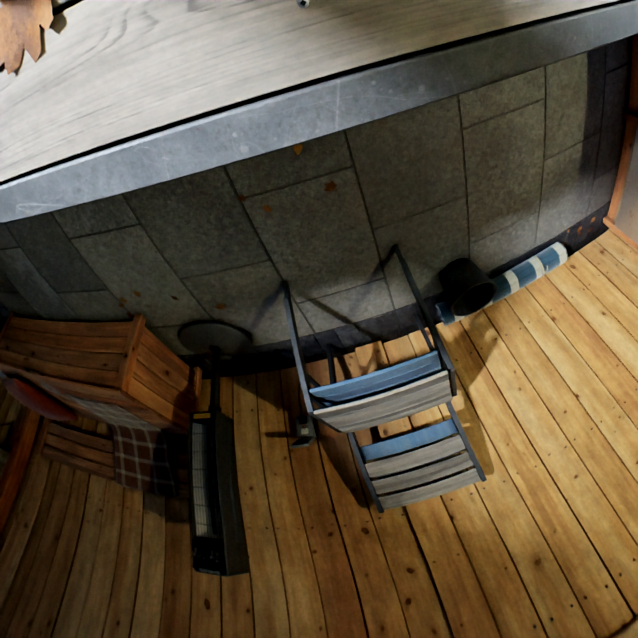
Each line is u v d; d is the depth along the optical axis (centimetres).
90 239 94.3
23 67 14.1
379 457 74.3
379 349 134.4
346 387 80.7
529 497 41.1
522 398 89.9
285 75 18.2
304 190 105.4
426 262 129.6
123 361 83.4
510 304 139.3
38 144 15.7
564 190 137.0
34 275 92.9
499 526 32.5
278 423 101.8
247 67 17.6
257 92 18.2
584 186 140.8
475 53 20.3
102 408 70.4
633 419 50.9
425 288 135.9
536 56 21.5
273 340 128.9
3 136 14.8
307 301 123.3
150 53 16.1
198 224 101.4
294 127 19.3
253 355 130.9
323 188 106.7
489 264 141.0
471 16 19.5
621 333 95.4
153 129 18.7
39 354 74.1
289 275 116.4
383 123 103.7
